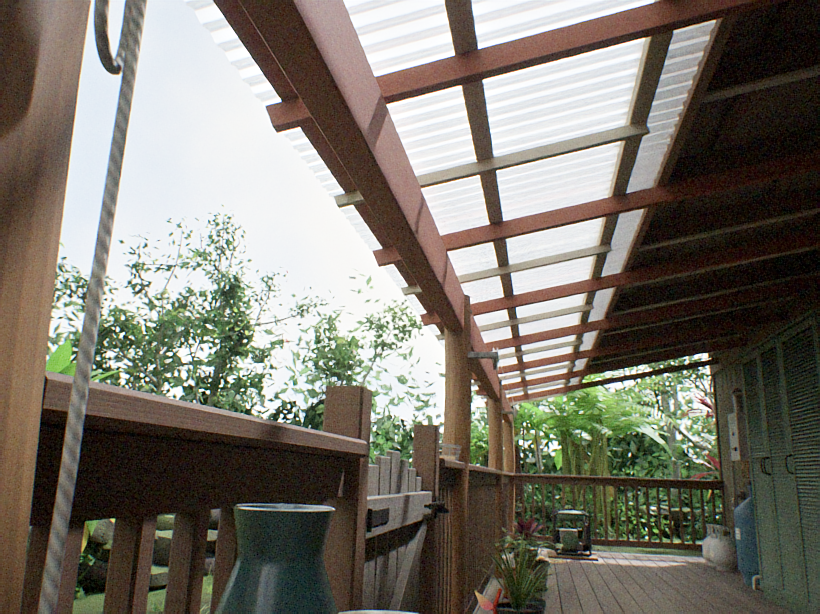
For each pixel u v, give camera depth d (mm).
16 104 422
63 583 581
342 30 1351
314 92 1327
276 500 1046
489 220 2870
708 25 1870
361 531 1439
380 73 1850
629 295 5461
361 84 1492
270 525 534
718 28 1839
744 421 7237
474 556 4117
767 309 6539
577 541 7753
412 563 2070
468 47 1729
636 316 5078
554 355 6542
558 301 4580
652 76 1998
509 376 6980
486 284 3925
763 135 3196
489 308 4067
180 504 767
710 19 1660
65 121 477
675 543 8301
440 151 2334
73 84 489
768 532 5278
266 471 1009
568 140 2283
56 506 382
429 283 2619
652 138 2464
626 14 1680
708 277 5372
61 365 3611
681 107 2294
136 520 697
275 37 1163
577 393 11251
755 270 5314
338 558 1390
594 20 1693
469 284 3868
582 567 6982
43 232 448
